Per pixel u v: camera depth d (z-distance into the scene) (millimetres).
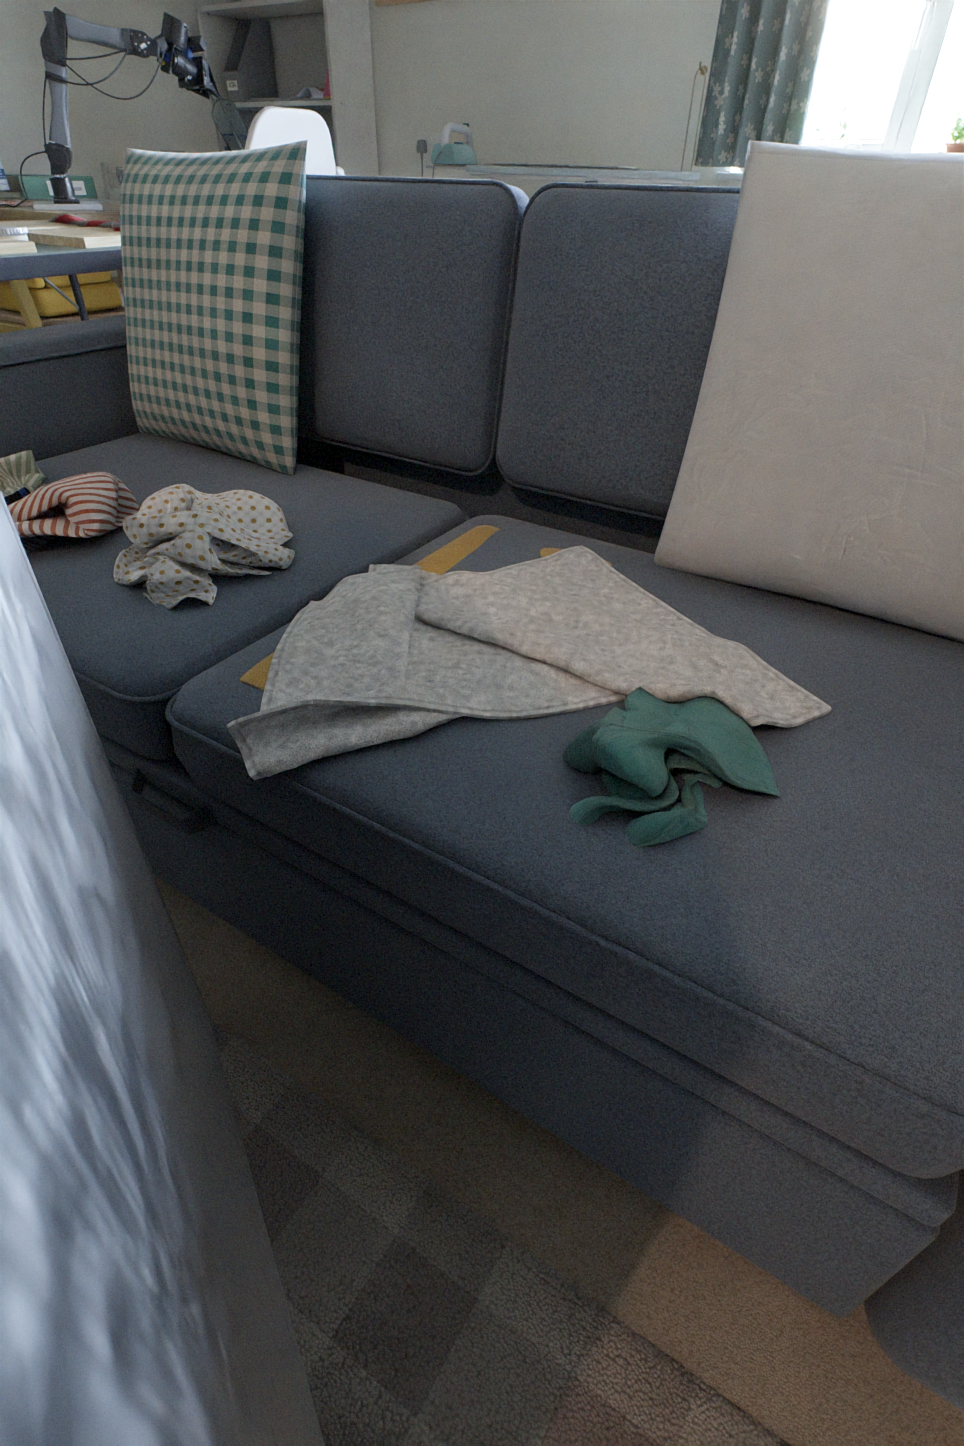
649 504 1013
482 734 675
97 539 1012
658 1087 593
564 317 962
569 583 899
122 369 1385
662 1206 765
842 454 750
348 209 1075
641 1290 708
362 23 3211
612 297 921
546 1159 800
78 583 891
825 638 806
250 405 1159
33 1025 185
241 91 3458
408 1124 826
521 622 811
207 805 787
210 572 892
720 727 632
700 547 891
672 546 924
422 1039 800
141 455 1266
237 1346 330
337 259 1109
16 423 1261
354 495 1132
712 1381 655
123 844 543
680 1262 726
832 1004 468
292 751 642
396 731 651
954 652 789
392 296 1082
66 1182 171
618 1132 669
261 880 814
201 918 1046
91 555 956
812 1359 669
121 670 763
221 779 721
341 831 647
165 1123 332
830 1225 563
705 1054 530
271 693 708
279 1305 586
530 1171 790
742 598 885
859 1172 510
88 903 319
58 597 864
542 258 952
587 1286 709
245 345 1118
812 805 594
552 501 1196
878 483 746
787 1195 573
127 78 3226
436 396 1106
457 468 1173
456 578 879
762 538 834
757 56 2507
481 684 710
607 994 555
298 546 981
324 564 956
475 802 603
